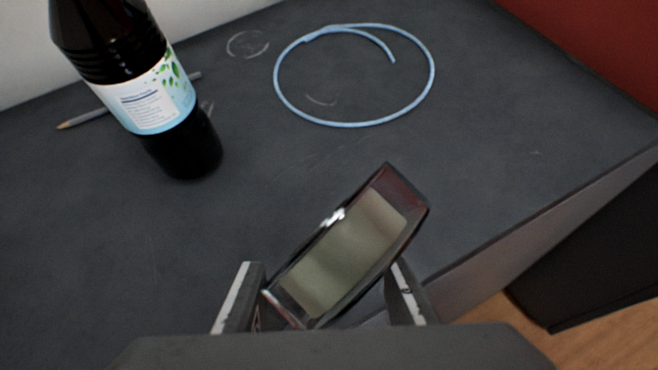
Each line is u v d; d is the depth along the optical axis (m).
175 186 0.350
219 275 0.299
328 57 0.430
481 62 0.403
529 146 0.339
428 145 0.350
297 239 0.310
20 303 0.301
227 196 0.339
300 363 0.077
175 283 0.298
